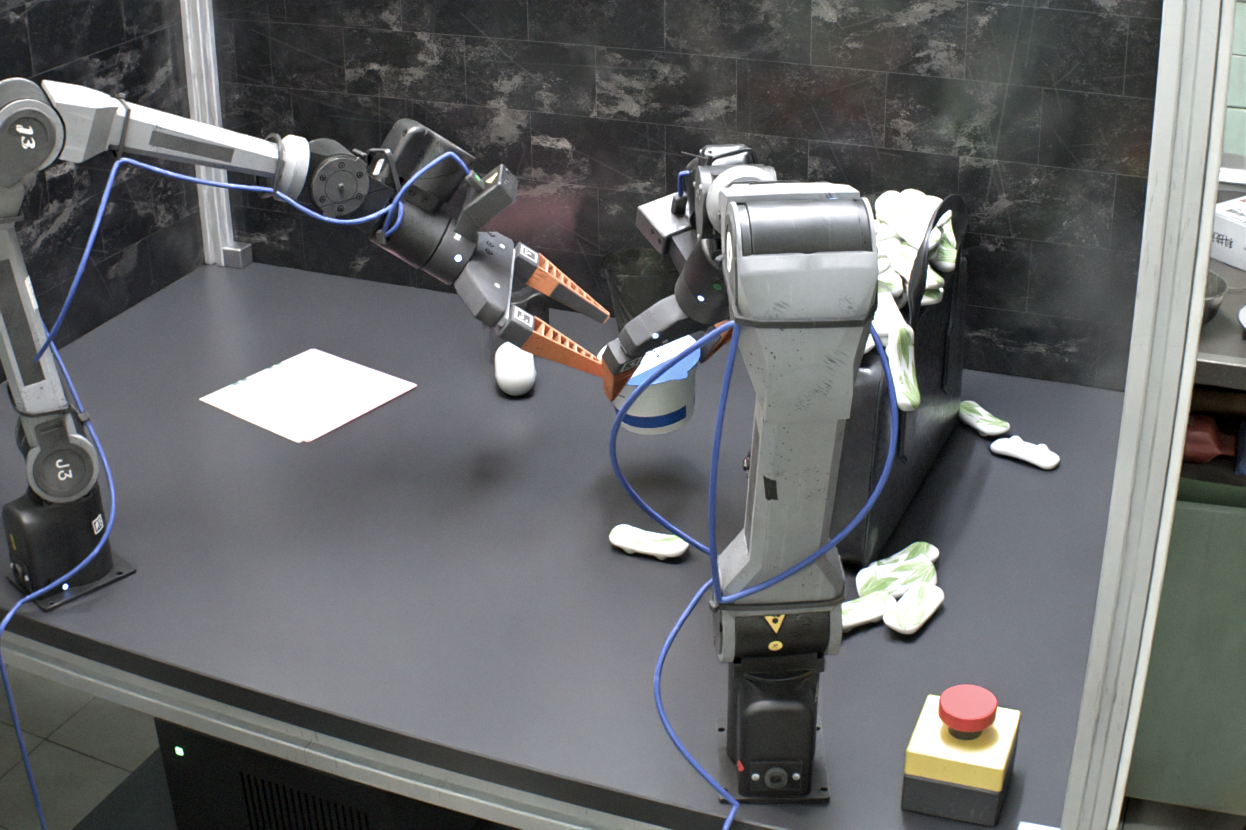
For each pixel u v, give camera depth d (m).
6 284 1.191
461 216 1.361
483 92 1.823
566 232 1.844
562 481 1.488
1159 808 2.209
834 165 1.695
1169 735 2.044
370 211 1.332
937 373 1.444
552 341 1.356
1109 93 1.559
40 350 1.206
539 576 1.331
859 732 1.124
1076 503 1.434
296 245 1.998
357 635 1.243
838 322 0.889
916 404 1.283
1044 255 1.641
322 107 1.913
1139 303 0.817
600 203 1.815
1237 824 2.161
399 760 1.150
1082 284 1.635
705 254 1.232
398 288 1.947
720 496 1.460
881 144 1.667
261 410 1.622
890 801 1.049
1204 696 2.008
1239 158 2.263
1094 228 1.611
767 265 0.888
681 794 1.061
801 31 1.658
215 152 1.251
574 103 1.785
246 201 2.005
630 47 1.737
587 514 1.430
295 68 1.909
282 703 1.163
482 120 1.836
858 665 1.204
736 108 1.715
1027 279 1.656
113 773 2.291
